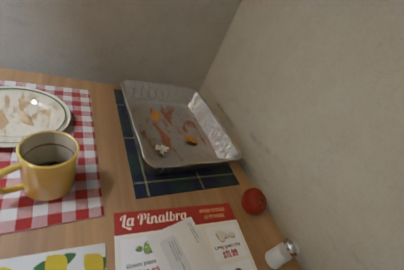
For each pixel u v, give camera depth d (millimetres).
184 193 506
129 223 403
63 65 695
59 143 386
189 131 684
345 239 448
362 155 430
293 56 574
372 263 407
